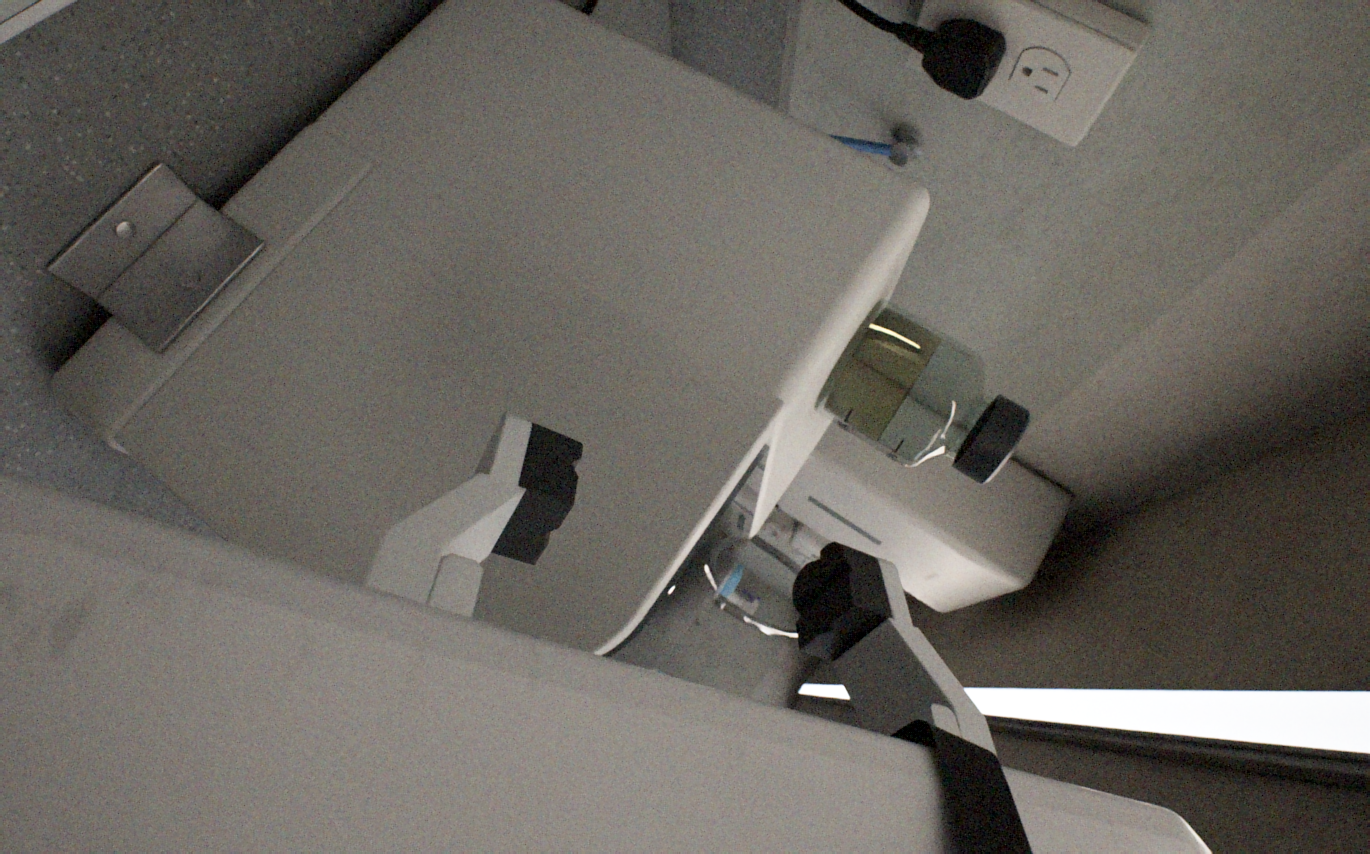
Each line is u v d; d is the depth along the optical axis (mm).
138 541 69
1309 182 370
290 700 66
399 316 281
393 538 93
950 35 380
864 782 94
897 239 289
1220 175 398
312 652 70
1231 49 342
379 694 71
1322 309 425
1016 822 100
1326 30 311
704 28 522
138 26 246
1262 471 542
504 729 75
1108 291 522
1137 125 405
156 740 59
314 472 260
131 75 253
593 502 254
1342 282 403
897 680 134
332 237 294
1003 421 307
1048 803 109
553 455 120
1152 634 555
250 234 292
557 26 329
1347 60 315
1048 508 776
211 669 65
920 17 404
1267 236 410
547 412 265
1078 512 817
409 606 80
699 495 253
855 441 808
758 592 2611
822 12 474
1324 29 311
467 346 275
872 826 90
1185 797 407
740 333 273
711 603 2603
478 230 293
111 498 346
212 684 64
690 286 281
